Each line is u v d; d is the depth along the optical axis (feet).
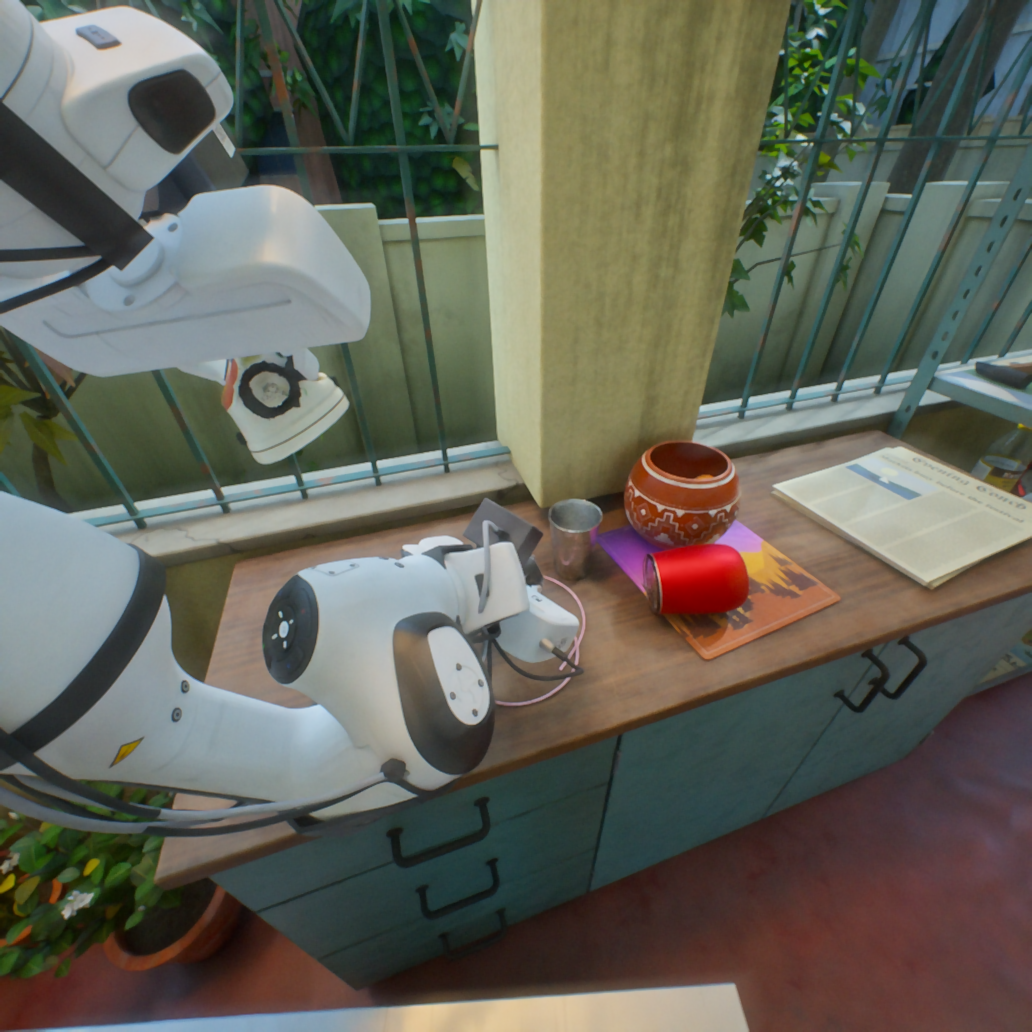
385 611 1.065
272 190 0.756
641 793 2.268
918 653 2.104
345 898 1.899
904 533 2.371
